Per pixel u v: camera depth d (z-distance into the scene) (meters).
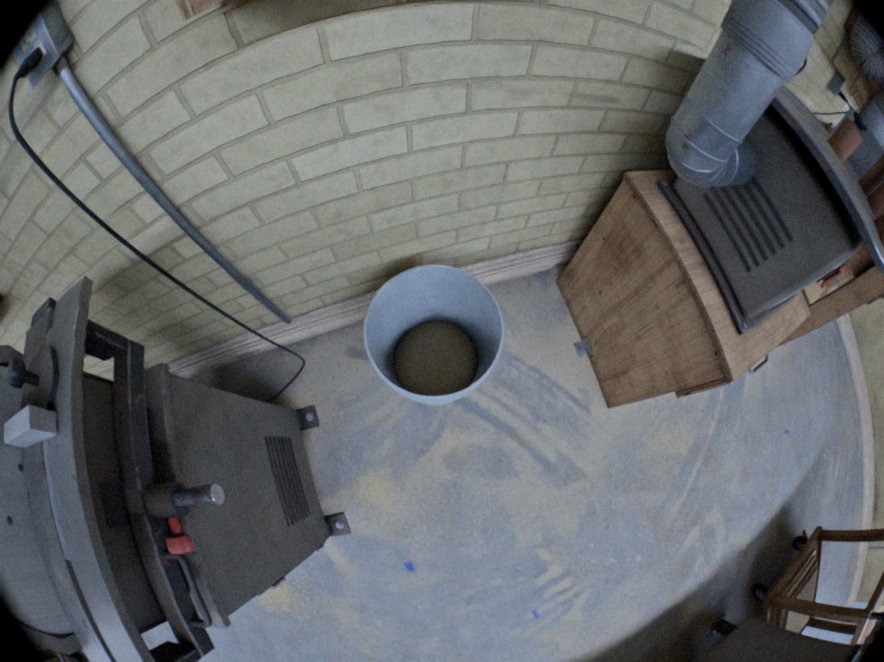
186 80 0.221
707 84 0.225
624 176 0.599
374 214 0.634
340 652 0.683
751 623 0.493
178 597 0.203
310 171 0.469
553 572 0.812
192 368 0.900
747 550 0.779
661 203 0.568
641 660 0.653
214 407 0.495
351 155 0.471
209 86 0.249
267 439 0.660
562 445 0.946
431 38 0.312
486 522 0.867
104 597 0.073
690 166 0.333
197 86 0.239
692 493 0.885
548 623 0.747
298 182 0.480
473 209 0.724
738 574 0.744
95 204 0.270
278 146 0.396
